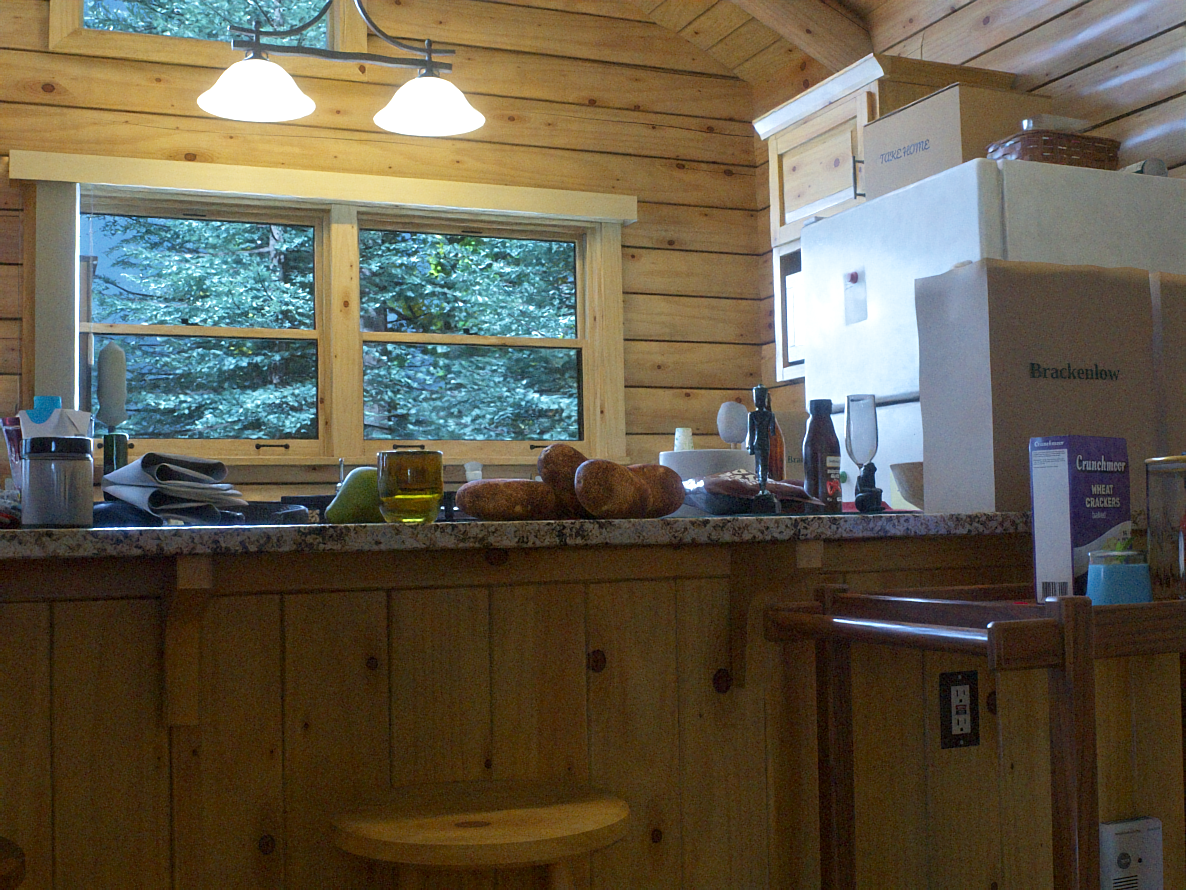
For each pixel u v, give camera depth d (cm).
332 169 486.3
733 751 192.0
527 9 519.4
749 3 467.2
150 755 162.5
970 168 302.0
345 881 170.4
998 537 209.6
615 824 145.5
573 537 160.1
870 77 391.5
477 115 443.0
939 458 205.7
